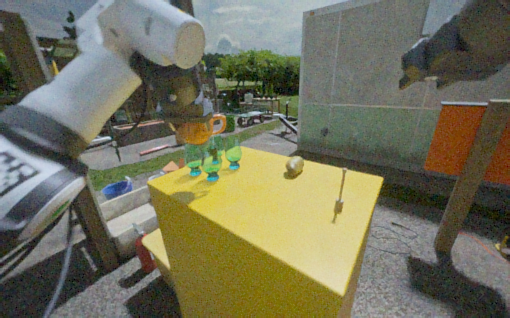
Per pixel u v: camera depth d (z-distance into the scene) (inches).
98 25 9.63
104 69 9.09
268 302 16.64
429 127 103.55
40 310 48.23
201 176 26.75
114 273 57.23
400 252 61.37
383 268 56.35
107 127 173.00
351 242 15.16
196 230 20.98
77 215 65.49
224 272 19.97
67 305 49.16
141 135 188.52
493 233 67.69
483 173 50.29
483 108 49.28
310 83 134.39
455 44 9.26
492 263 56.88
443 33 9.62
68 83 8.60
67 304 49.39
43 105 8.18
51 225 9.17
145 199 85.05
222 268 19.97
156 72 12.11
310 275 12.69
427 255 60.06
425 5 91.21
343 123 129.25
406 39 98.62
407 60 11.46
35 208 7.32
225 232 17.28
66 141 8.66
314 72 130.58
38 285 54.39
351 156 132.40
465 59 9.66
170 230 25.85
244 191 22.73
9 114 7.87
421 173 111.72
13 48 36.64
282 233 16.26
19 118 7.79
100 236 54.27
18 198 7.07
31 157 7.88
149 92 286.45
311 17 121.54
